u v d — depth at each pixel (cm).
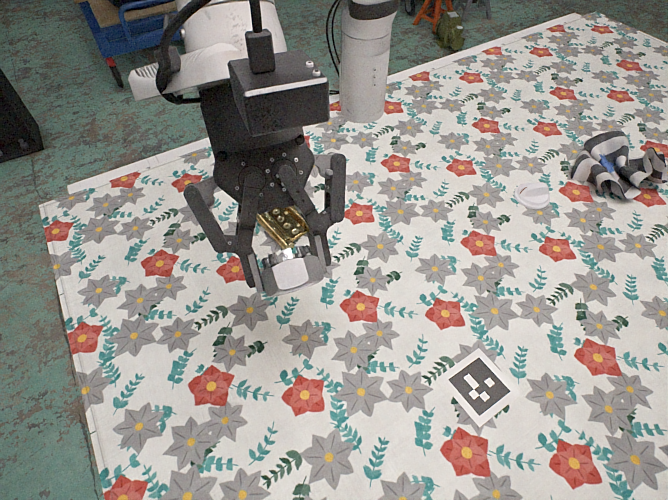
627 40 108.2
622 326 58.6
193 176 78.1
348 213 72.1
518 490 46.5
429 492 46.5
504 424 50.8
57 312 143.9
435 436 50.0
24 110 193.5
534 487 46.7
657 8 282.6
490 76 98.3
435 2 260.8
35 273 153.9
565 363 55.4
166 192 75.6
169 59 24.4
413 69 101.0
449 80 97.3
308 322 59.4
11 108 187.8
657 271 64.3
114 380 54.5
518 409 51.9
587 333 58.0
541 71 99.4
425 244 67.8
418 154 81.4
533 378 54.2
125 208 73.3
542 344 57.1
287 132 31.7
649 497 46.0
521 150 81.9
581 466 47.9
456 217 71.3
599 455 48.6
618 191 71.5
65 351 135.1
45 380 129.3
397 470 47.8
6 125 191.5
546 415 51.4
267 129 20.7
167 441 49.9
